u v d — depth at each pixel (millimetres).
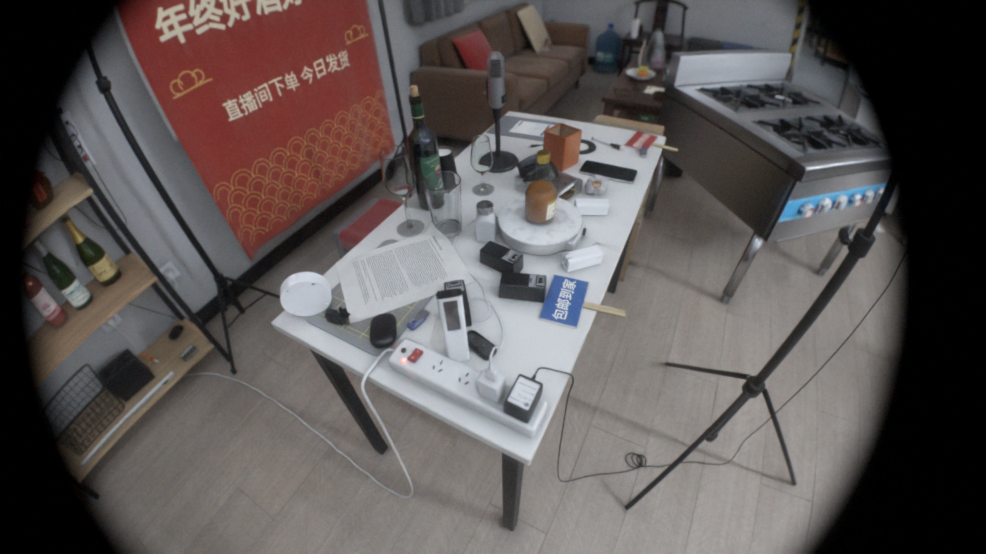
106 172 1275
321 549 1120
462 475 1262
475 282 847
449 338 651
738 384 1392
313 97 1682
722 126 1431
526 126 1390
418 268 889
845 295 1629
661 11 3436
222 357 1690
